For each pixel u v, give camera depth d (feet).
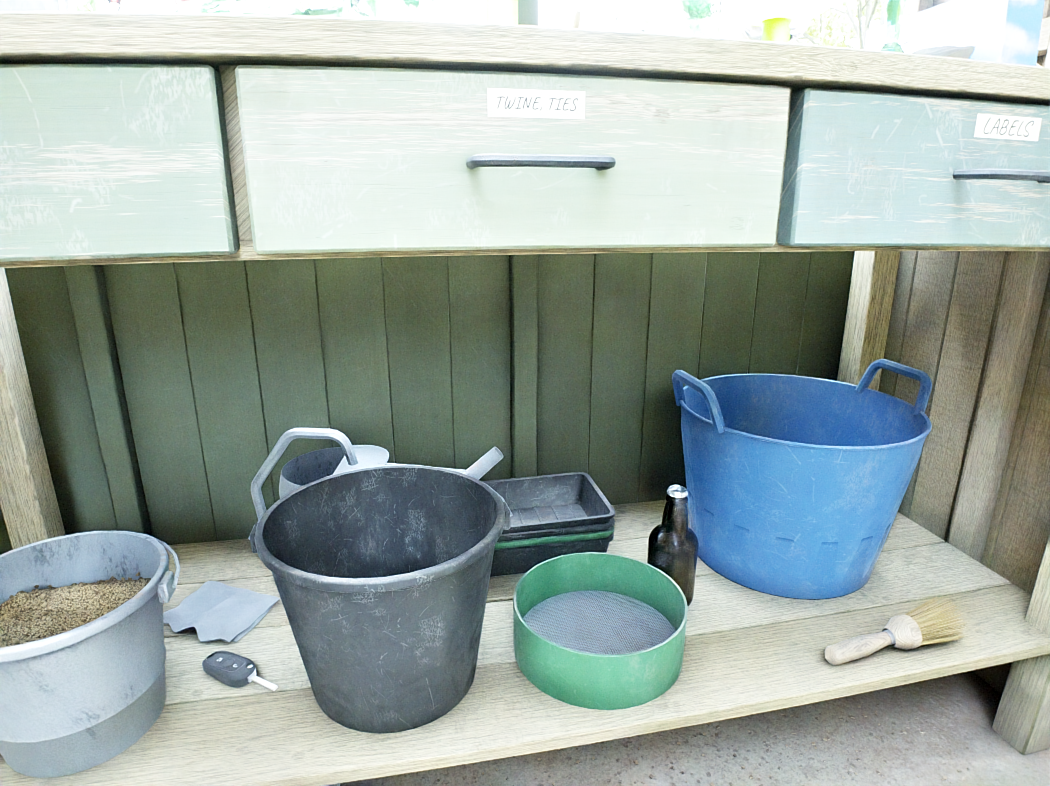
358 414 3.730
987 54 2.198
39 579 2.335
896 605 2.919
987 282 3.264
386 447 3.822
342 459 3.166
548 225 1.612
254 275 3.395
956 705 3.130
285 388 3.601
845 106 1.676
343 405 3.697
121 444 3.418
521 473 3.949
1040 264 2.900
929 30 2.439
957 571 3.184
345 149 1.467
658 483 4.276
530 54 1.464
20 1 2.100
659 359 4.013
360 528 2.716
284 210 1.478
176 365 3.446
